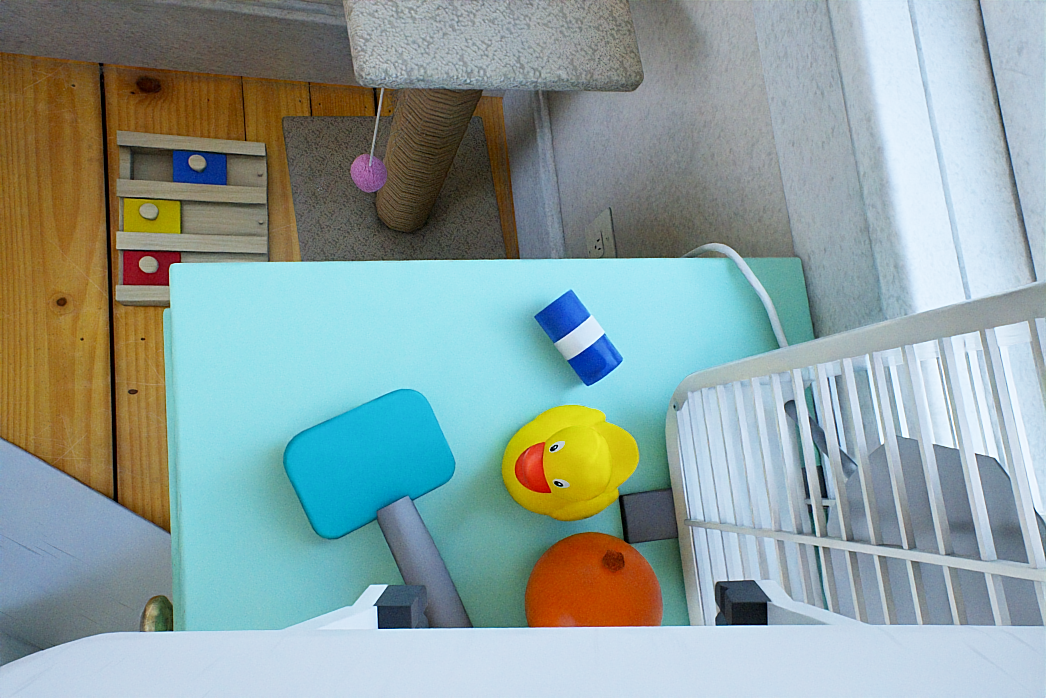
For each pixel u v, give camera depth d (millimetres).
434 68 515
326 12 977
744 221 615
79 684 103
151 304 988
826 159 491
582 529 415
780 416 323
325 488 344
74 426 944
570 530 412
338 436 349
